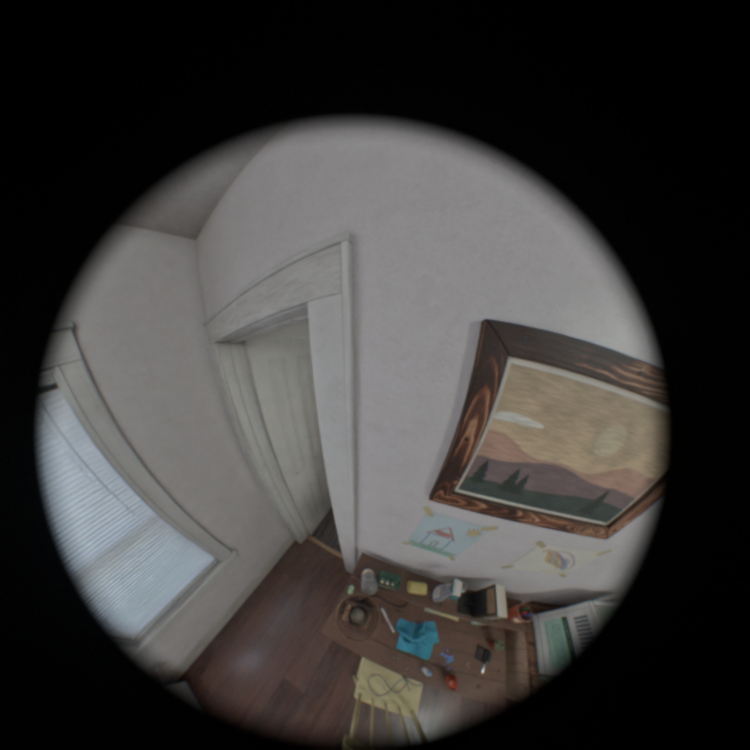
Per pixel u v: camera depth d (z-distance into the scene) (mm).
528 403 184
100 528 221
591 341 96
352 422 374
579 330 101
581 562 197
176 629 385
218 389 675
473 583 500
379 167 96
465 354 213
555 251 73
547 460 194
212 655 473
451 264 154
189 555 577
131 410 336
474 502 305
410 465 370
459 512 361
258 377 749
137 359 319
